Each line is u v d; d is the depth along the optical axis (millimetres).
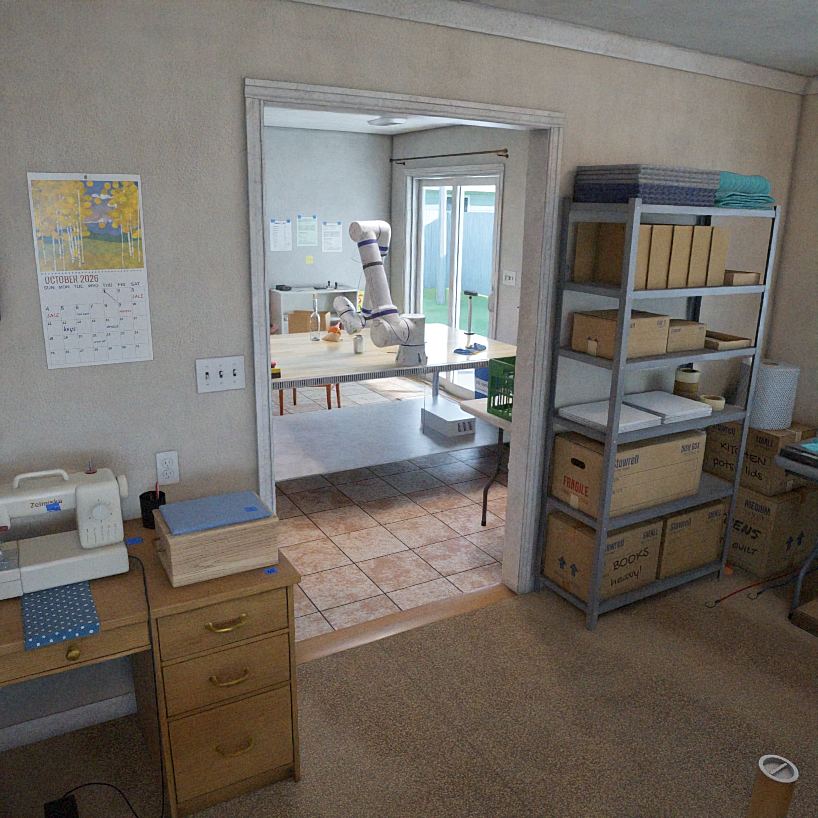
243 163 2204
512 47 2581
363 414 5304
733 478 3355
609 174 2701
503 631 3027
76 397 2128
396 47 2358
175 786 1975
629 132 2967
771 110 3393
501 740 2395
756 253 3601
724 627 3075
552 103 2733
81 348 2098
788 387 3408
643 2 2312
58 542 1936
